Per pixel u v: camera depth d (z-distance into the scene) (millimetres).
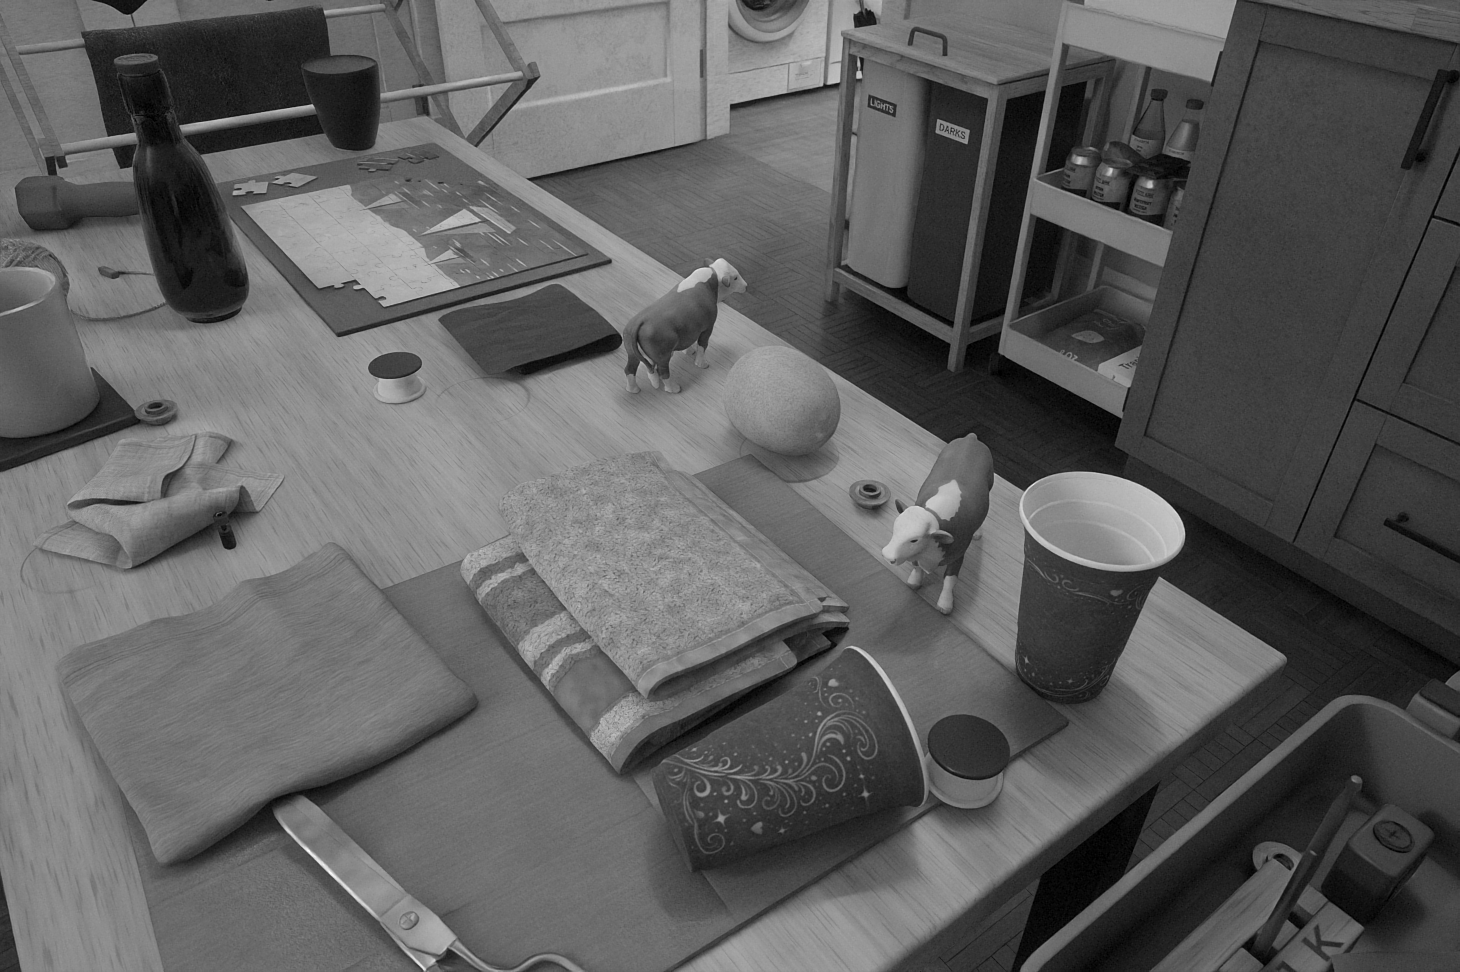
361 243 1025
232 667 560
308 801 490
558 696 546
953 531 585
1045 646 547
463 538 673
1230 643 610
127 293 943
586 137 3298
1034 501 548
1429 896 531
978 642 606
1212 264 1679
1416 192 1399
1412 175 1396
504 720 546
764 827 453
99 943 448
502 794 508
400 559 655
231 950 442
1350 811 572
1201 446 1812
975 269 2214
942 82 2092
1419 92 1363
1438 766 534
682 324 793
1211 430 1785
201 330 890
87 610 612
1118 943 495
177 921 452
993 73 2000
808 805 456
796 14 3821
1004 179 2172
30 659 580
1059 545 572
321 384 823
